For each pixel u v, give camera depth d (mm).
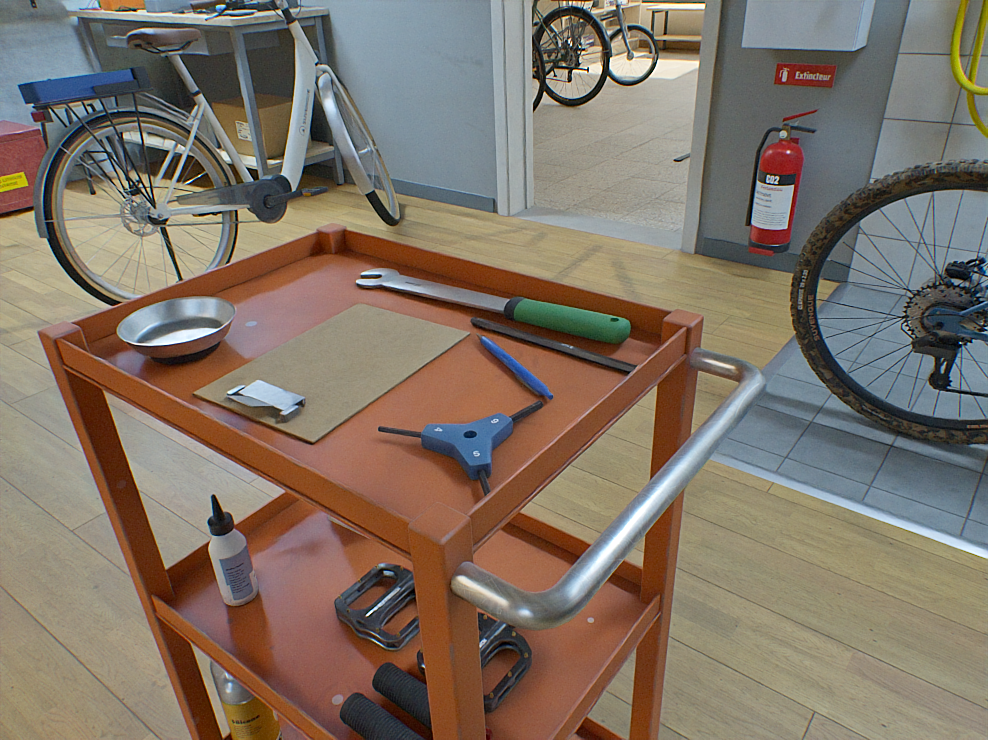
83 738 1329
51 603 1606
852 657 1409
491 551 972
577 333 728
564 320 733
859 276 2809
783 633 1460
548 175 4314
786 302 2735
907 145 2539
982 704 1319
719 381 2278
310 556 978
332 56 3996
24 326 2810
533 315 753
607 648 834
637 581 911
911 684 1356
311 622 883
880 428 2035
